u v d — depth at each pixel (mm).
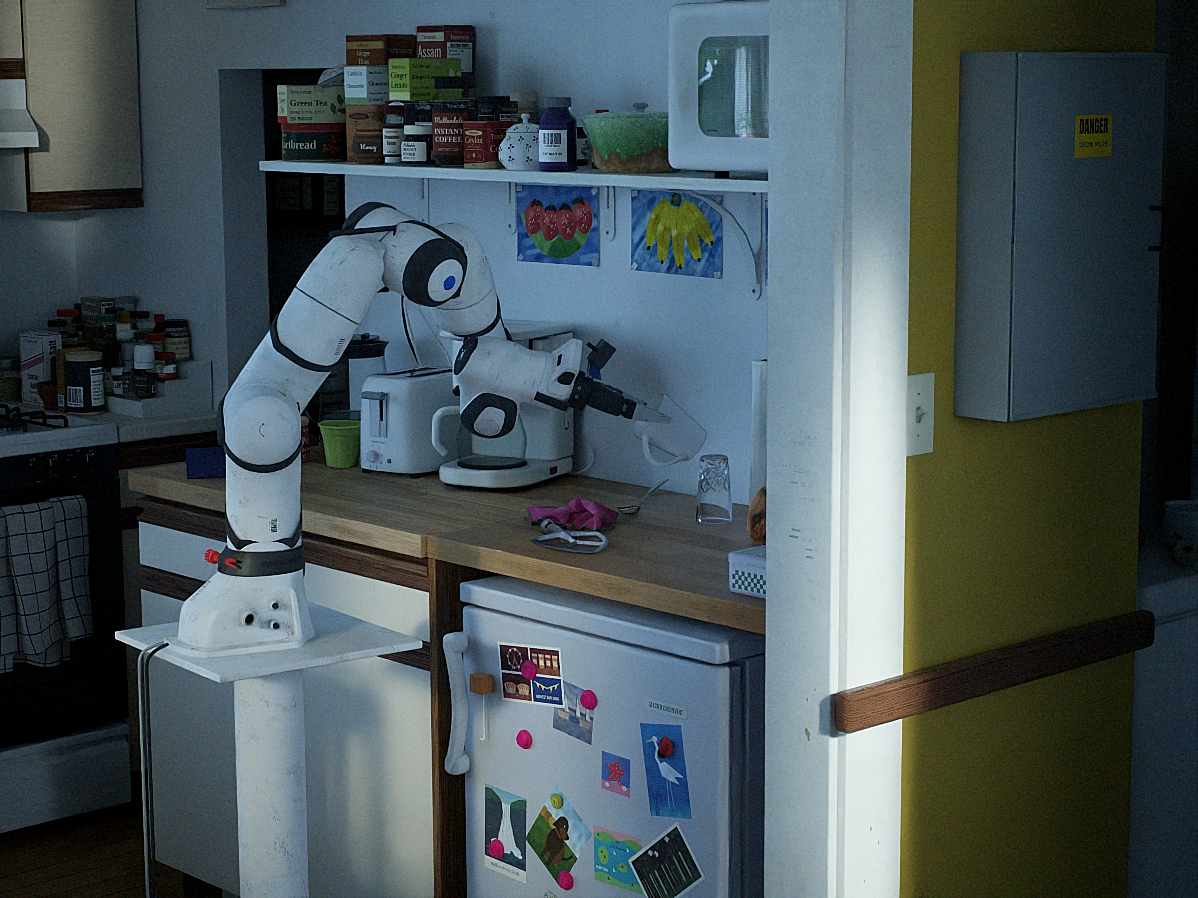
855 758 3307
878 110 3184
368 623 3613
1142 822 3940
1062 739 3686
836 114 3152
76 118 5438
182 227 5482
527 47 4529
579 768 3718
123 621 5280
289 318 3435
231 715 4487
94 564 5212
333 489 4405
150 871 5029
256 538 3457
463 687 3874
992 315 3331
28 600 4992
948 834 3511
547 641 3741
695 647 3487
